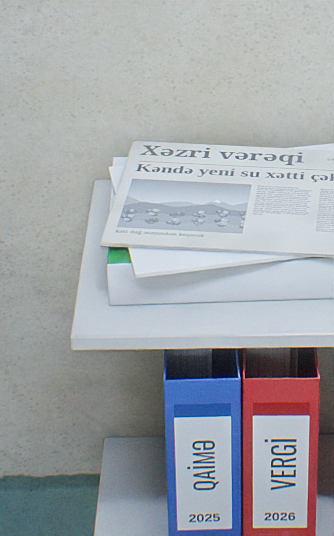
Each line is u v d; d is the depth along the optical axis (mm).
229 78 1720
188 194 1631
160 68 1710
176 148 1715
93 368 1905
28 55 1696
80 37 1688
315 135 1760
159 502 1853
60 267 1832
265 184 1651
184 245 1546
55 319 1867
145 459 1920
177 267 1519
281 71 1718
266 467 1612
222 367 1913
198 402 1567
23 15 1673
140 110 1735
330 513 1842
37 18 1675
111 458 1921
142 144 1722
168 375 1633
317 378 1560
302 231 1572
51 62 1701
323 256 1539
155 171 1671
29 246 1816
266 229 1574
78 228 1806
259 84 1725
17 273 1833
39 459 1971
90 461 1976
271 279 1556
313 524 1652
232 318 1542
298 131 1756
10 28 1679
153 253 1540
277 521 1649
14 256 1821
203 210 1604
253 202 1619
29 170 1766
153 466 1909
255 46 1702
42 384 1914
